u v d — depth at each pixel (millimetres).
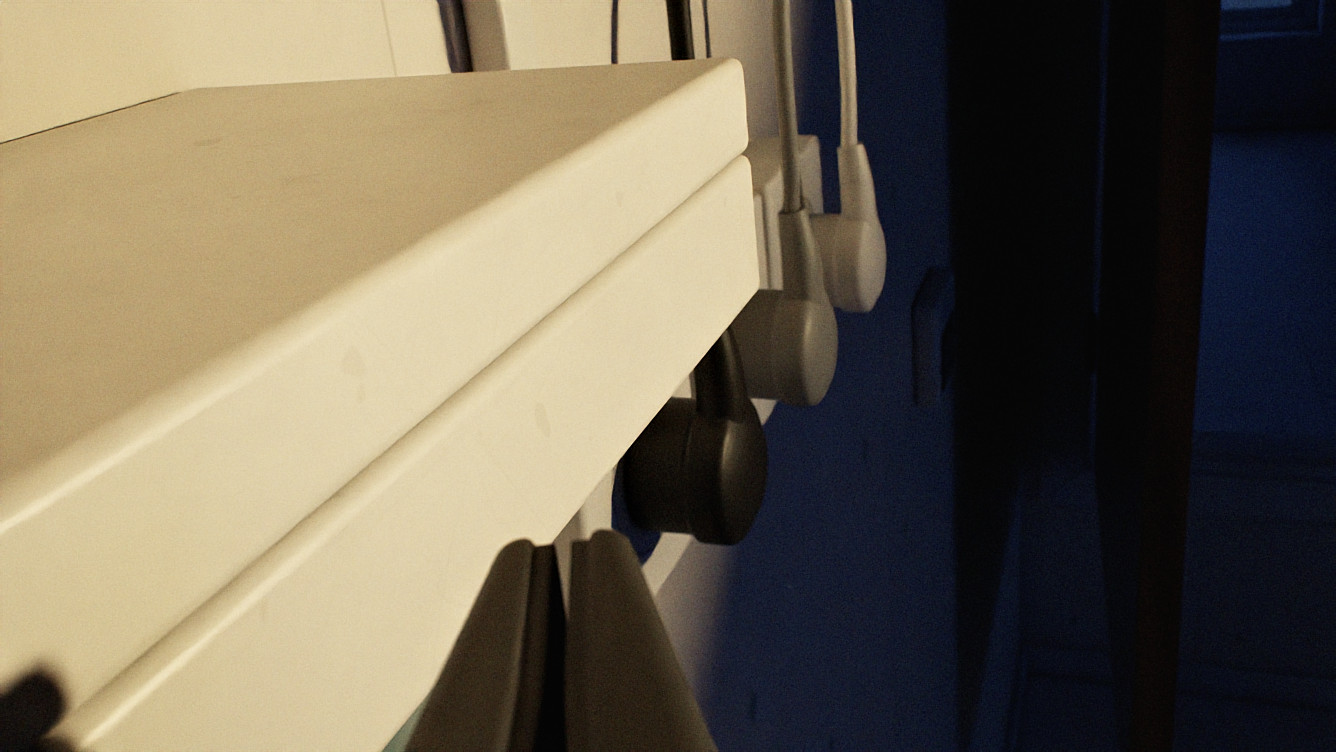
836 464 710
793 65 587
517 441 114
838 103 680
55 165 152
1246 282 3889
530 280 115
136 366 78
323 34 246
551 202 119
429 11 283
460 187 116
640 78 166
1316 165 5034
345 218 109
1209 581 2029
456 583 104
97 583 67
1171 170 999
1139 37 1201
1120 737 1352
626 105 147
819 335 391
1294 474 1912
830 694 718
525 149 129
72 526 66
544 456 119
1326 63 5501
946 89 1071
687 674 473
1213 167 5175
